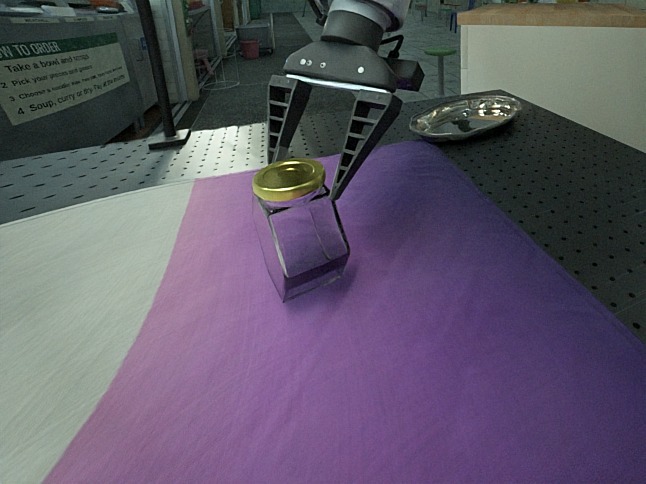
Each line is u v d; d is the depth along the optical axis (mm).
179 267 396
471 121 826
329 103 3426
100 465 277
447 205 514
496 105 918
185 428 275
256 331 320
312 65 397
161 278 385
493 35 1303
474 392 270
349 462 244
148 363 314
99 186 573
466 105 898
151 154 670
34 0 2663
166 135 716
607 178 583
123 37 2609
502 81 1333
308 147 705
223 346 311
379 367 288
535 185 566
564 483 238
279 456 252
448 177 588
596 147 695
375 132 363
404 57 5585
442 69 3551
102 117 2253
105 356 329
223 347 311
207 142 724
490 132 756
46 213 524
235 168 620
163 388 297
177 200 519
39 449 296
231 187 557
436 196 536
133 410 292
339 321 330
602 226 466
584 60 1247
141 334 336
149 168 617
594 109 1275
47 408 313
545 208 507
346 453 247
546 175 595
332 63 391
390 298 358
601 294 359
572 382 277
